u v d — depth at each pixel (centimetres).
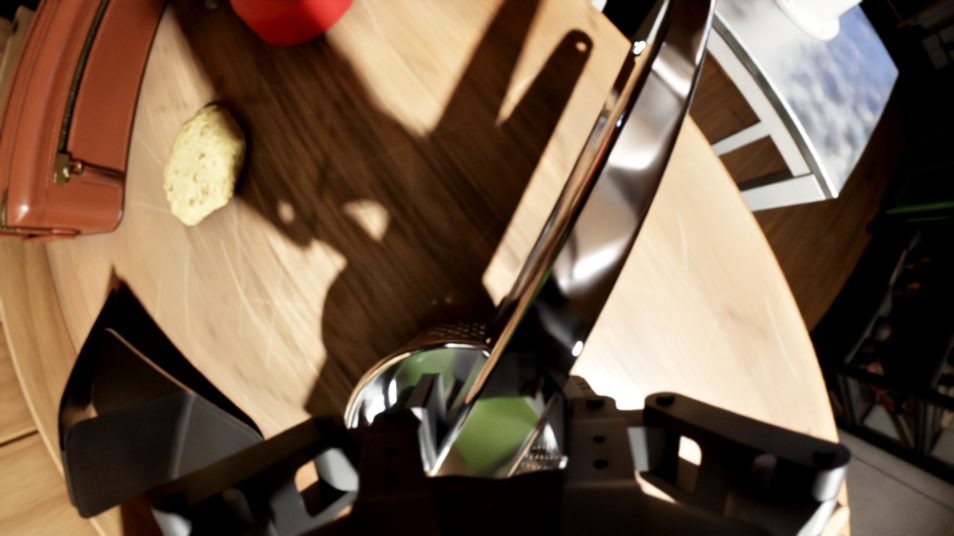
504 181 20.7
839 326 106.5
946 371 35.8
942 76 91.3
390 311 20.6
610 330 20.5
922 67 107.2
